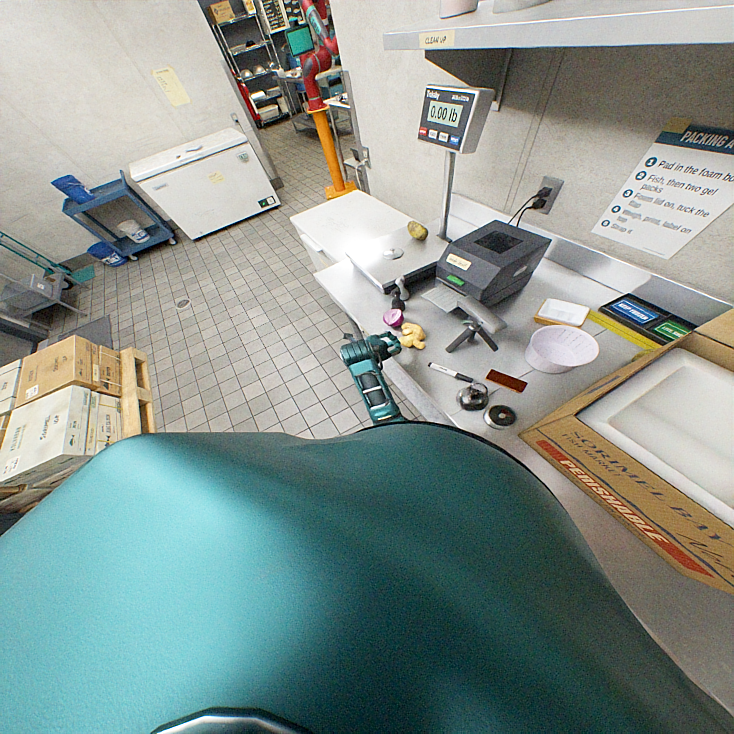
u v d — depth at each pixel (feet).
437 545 0.186
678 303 2.289
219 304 8.300
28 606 0.183
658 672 0.178
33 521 0.217
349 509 0.202
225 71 9.028
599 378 2.185
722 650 1.321
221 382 6.495
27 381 5.541
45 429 4.705
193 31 8.110
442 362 2.527
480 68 2.252
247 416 5.820
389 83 3.449
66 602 0.180
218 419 5.906
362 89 3.919
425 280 3.212
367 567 0.166
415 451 0.297
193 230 10.505
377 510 0.206
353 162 11.059
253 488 0.210
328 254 4.276
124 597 0.176
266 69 17.190
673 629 1.385
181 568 0.180
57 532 0.209
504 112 2.546
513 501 0.249
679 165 1.838
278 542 0.179
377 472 0.262
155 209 11.138
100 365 6.223
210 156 8.978
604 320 2.480
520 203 2.985
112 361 6.634
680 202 1.944
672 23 1.035
